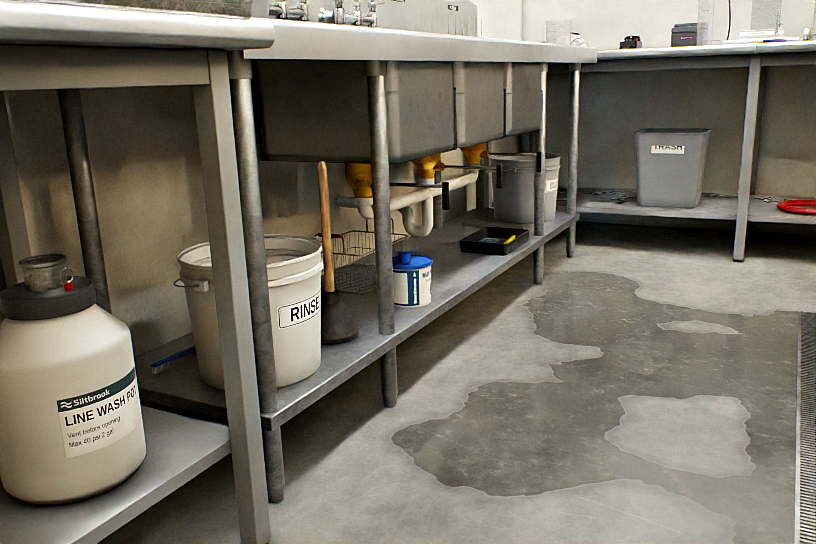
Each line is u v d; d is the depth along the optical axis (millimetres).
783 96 3465
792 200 3241
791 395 1836
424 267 1968
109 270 1681
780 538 1282
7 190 1380
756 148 3518
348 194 2562
